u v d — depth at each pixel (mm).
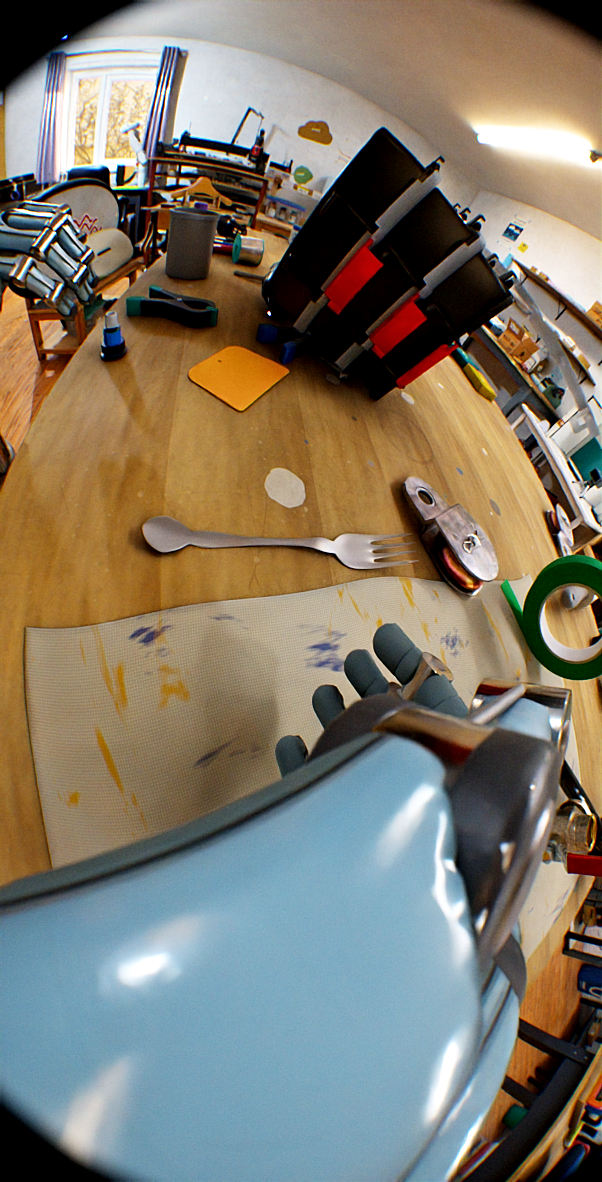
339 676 170
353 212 128
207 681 137
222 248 346
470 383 594
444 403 425
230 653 147
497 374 2351
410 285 183
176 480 167
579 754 270
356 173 105
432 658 104
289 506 199
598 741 310
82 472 137
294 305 219
